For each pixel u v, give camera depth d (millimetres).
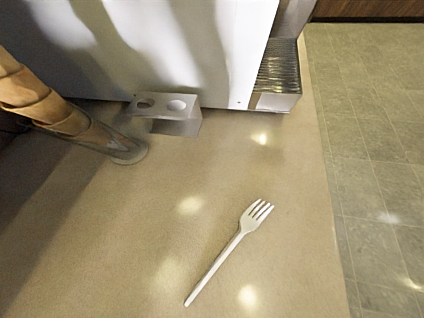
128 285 213
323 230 234
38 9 190
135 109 264
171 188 281
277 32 376
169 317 194
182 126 355
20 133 350
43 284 218
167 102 268
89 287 214
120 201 274
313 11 2301
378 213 997
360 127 1353
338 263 213
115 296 208
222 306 197
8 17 206
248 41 192
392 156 1196
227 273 214
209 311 195
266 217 248
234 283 208
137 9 174
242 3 155
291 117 353
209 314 194
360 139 1290
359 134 1316
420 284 814
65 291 213
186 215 256
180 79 277
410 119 1368
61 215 267
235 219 249
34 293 214
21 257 237
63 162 323
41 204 279
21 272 227
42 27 213
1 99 134
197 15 171
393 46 1974
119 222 256
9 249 244
